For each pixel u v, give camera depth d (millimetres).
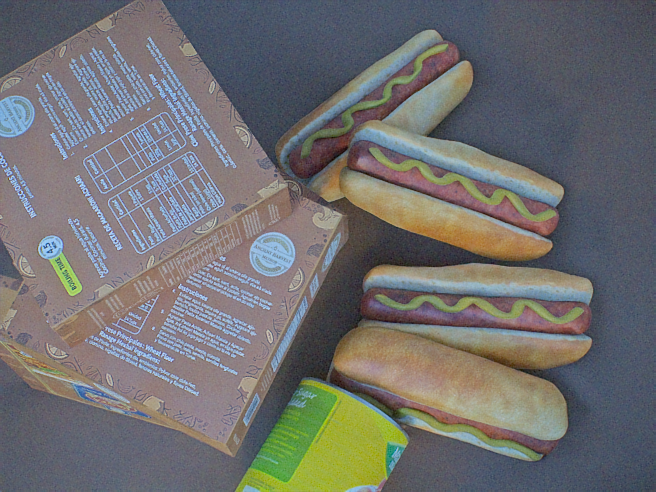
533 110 825
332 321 774
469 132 820
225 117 559
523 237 748
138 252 539
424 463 740
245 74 840
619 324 769
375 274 741
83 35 577
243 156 552
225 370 556
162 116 561
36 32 857
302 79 837
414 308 729
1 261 794
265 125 825
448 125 822
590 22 850
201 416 550
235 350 559
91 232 543
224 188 547
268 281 570
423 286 740
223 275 572
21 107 565
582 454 739
